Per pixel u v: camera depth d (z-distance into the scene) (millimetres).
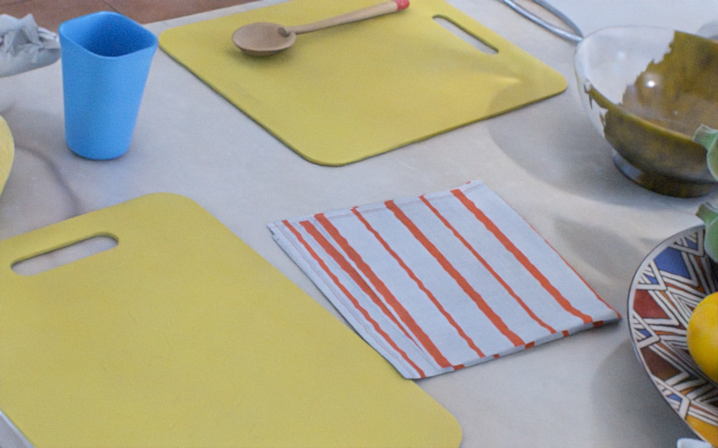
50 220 1090
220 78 1300
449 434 970
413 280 1105
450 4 1513
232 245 1098
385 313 1067
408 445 954
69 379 946
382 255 1124
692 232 1151
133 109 1150
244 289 1057
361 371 1006
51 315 995
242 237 1117
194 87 1288
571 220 1223
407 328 1055
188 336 1003
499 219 1191
